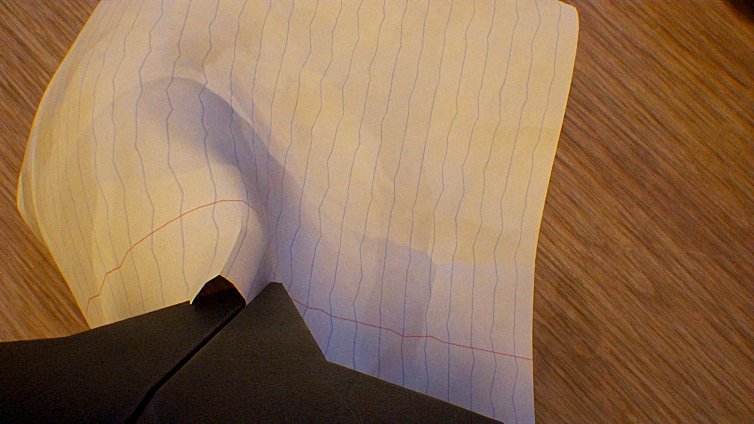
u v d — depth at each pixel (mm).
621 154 211
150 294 92
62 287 205
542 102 158
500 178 161
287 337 67
